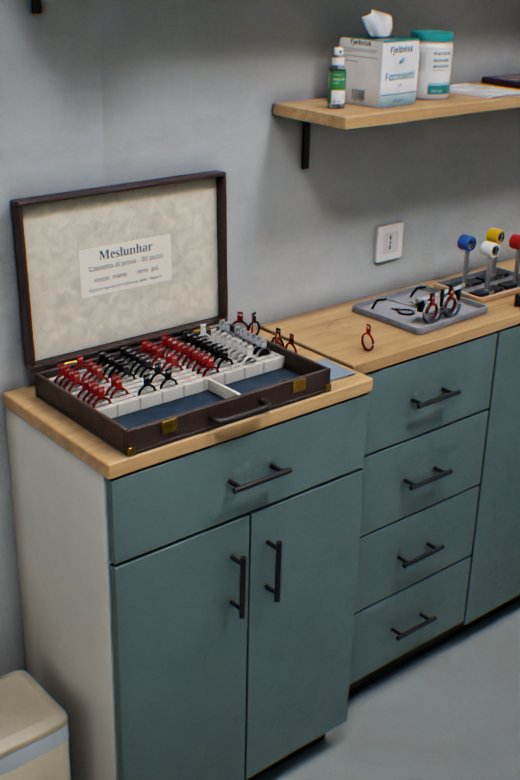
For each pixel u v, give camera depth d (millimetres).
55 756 1933
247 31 2002
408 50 2058
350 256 2380
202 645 1940
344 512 2083
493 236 2537
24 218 1804
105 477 1676
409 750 2367
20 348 1907
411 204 2455
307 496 1995
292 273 2282
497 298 2451
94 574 1800
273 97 2093
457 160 2509
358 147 2287
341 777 2287
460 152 2507
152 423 1695
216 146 2042
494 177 2619
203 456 1788
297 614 2092
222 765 2093
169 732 1959
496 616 2840
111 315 1977
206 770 2066
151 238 1984
